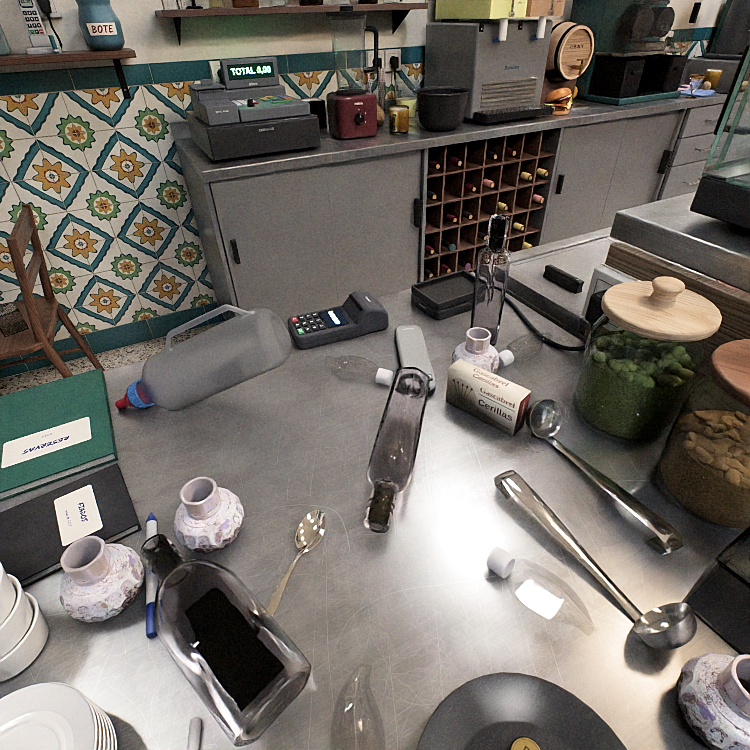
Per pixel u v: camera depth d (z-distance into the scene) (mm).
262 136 1666
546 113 2139
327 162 1756
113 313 2276
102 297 2214
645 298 560
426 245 2245
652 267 655
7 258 1964
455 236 2294
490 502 548
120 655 426
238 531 502
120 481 571
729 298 577
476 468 588
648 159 2595
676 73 2444
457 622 442
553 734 369
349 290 2159
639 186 2679
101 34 1599
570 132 2230
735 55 2704
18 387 2146
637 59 2346
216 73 1932
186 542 478
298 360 780
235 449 624
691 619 396
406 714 385
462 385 649
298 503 553
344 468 594
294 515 540
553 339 810
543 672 407
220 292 2180
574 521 525
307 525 522
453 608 452
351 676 408
